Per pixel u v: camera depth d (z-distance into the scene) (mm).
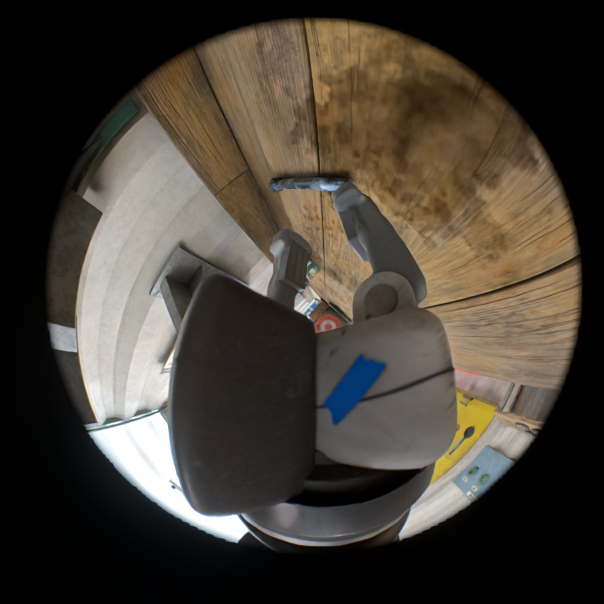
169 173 140
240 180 237
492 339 85
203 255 323
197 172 157
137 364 242
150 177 107
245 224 338
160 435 293
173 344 431
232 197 253
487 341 95
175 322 211
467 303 104
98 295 92
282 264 85
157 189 141
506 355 66
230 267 483
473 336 117
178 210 213
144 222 156
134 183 84
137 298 209
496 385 550
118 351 170
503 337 68
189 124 79
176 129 70
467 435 424
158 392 416
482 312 89
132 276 182
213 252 351
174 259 243
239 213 299
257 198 307
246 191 269
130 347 209
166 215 195
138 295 209
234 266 492
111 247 101
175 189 176
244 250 488
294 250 90
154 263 221
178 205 206
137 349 233
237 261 491
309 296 1571
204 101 61
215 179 194
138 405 282
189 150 115
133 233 144
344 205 67
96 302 87
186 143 102
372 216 56
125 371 190
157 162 98
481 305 86
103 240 74
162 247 223
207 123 99
